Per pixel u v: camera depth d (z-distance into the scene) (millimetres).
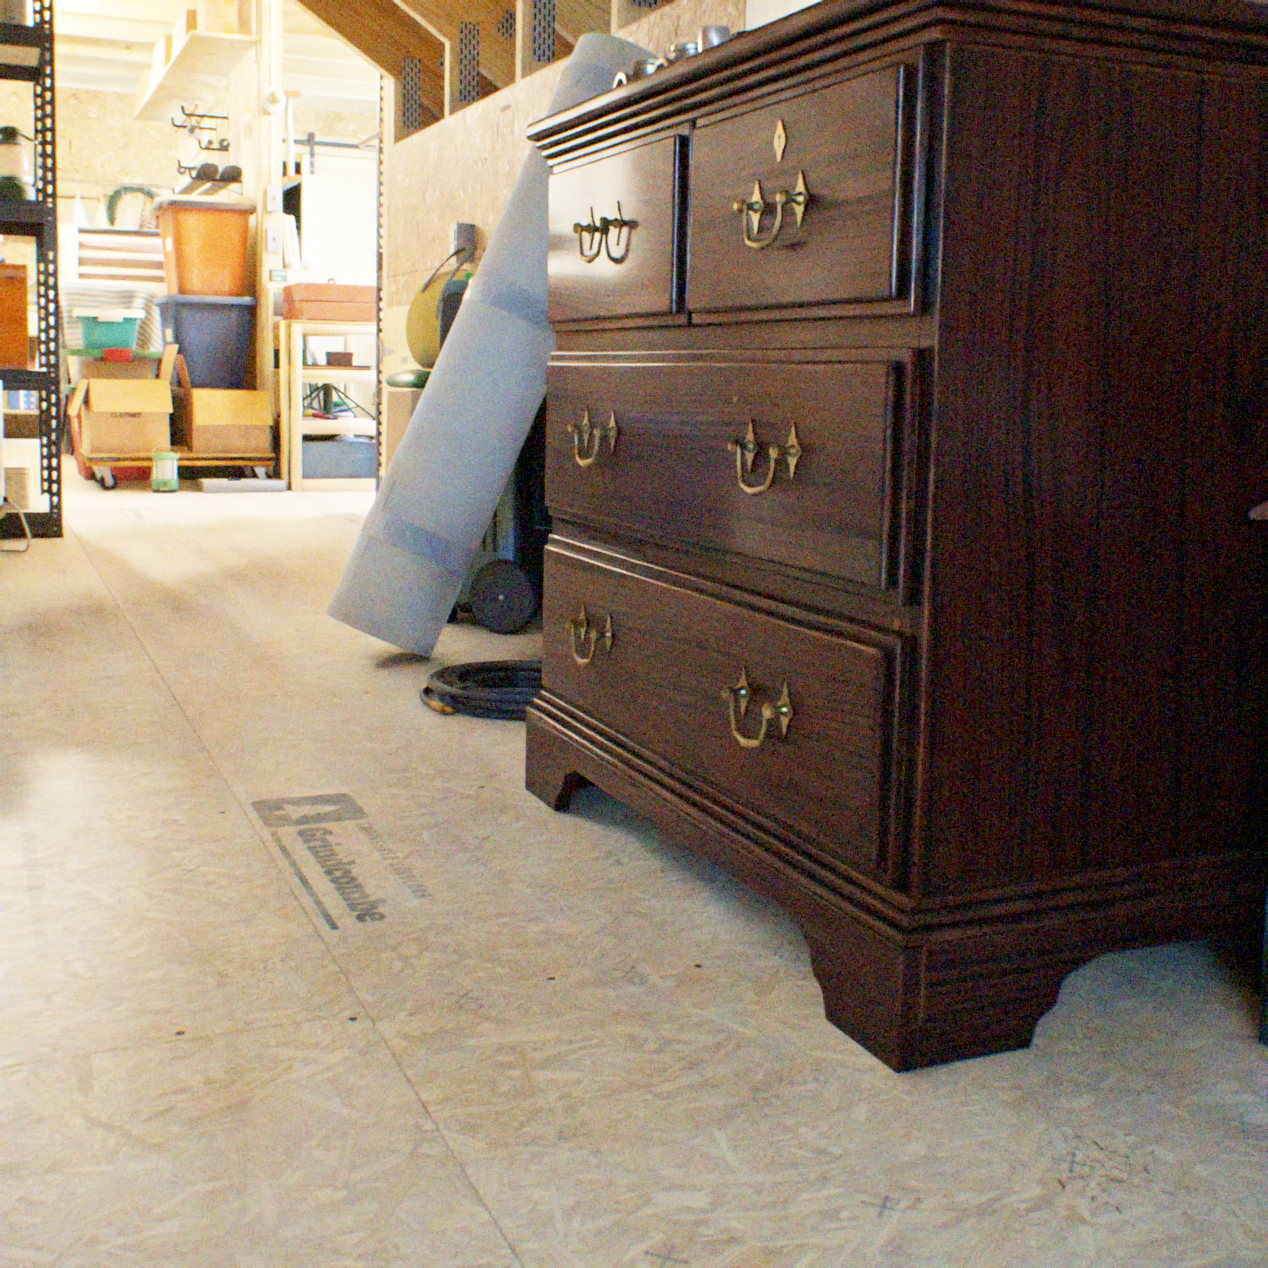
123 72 10157
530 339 2708
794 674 1280
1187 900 1246
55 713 2273
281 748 2091
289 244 6953
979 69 1113
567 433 1755
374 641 2929
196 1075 1123
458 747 2117
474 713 2301
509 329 2696
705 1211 954
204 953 1356
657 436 1526
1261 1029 1211
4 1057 1145
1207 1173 1012
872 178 1155
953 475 1139
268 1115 1065
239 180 7340
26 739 2113
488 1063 1152
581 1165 1006
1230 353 1235
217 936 1397
